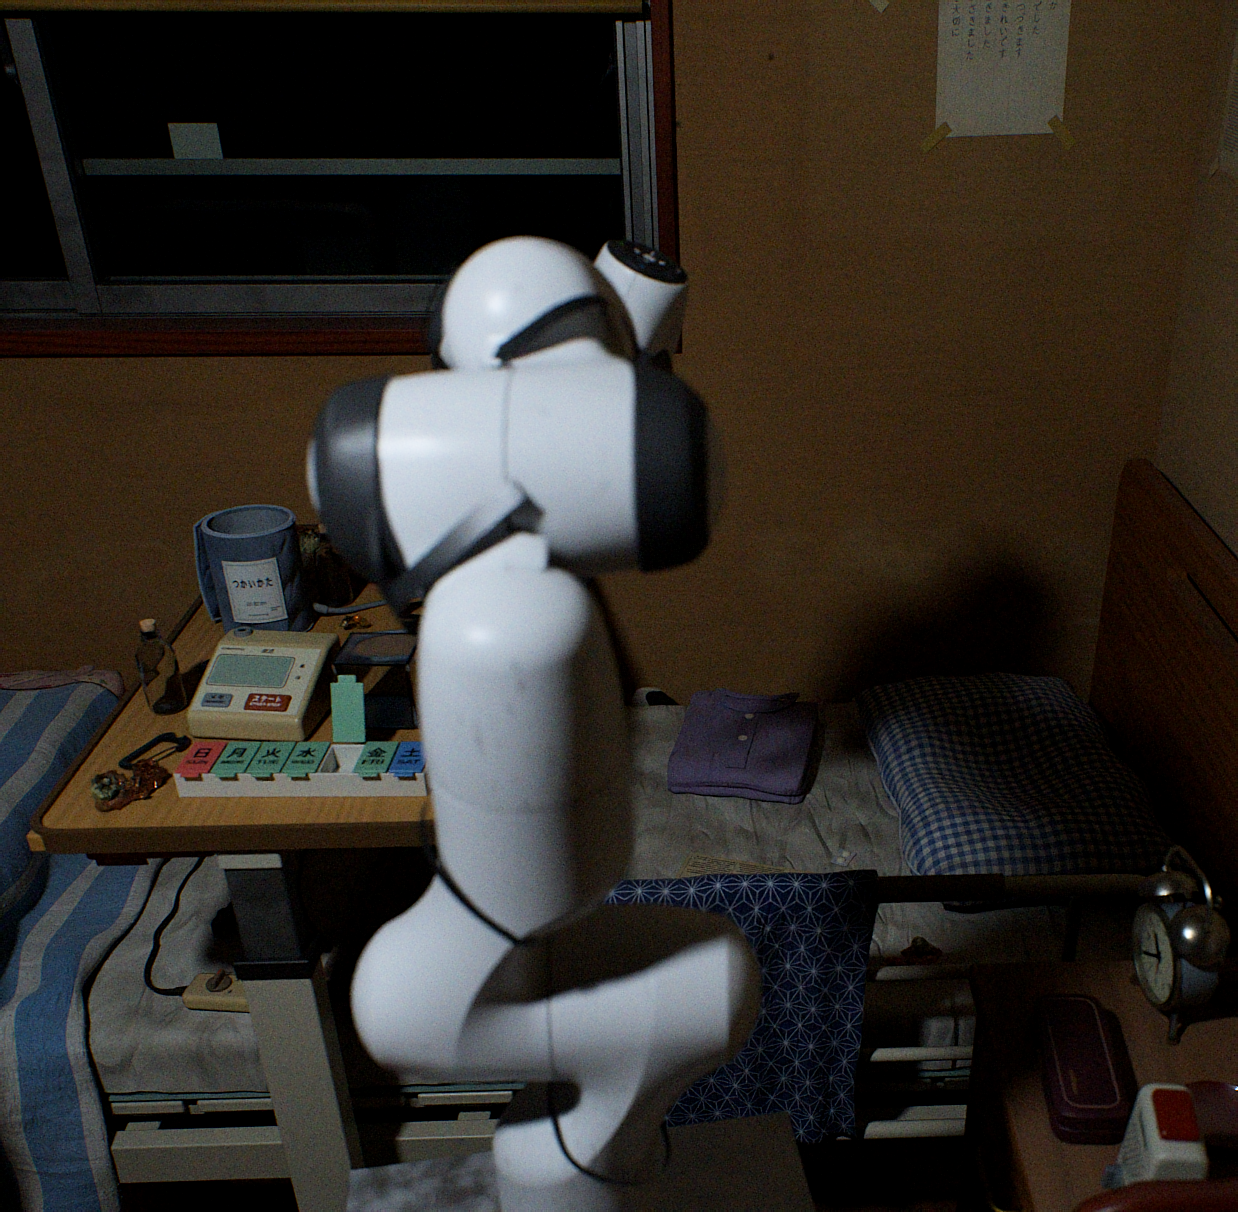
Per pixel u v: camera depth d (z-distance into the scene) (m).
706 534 0.738
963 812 1.833
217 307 2.097
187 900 1.829
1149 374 2.156
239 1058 1.623
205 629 1.679
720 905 1.419
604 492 0.705
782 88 1.924
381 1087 1.663
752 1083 1.537
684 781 2.048
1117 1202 0.898
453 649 0.681
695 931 0.863
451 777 0.722
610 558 0.733
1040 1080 1.223
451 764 0.716
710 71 1.908
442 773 0.726
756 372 2.125
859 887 1.420
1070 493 2.251
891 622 2.355
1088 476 2.237
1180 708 1.925
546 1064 0.852
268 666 1.467
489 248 0.760
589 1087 0.871
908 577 2.313
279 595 1.619
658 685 2.395
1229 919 1.758
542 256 0.753
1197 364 2.028
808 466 2.206
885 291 2.072
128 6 1.853
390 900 1.686
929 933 1.782
